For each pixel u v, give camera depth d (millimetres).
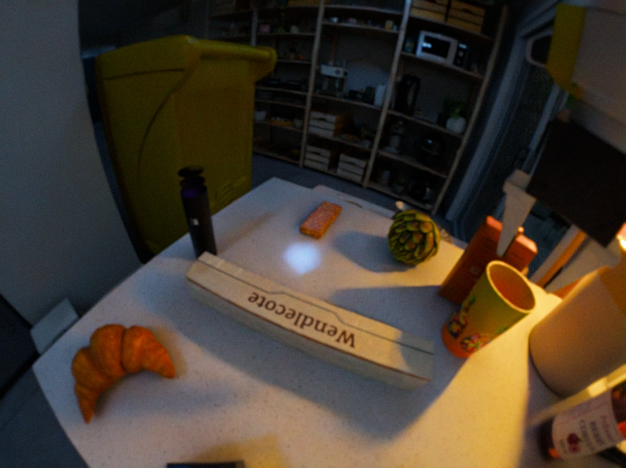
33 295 665
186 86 815
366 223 490
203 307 292
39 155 547
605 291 158
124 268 1203
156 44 577
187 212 292
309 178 2642
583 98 65
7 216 483
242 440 181
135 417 171
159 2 2138
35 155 530
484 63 1582
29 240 608
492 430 190
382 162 2844
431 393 234
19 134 429
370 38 2001
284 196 531
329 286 349
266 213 472
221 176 1384
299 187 573
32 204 584
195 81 850
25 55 299
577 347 185
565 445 120
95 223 933
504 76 1333
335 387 237
